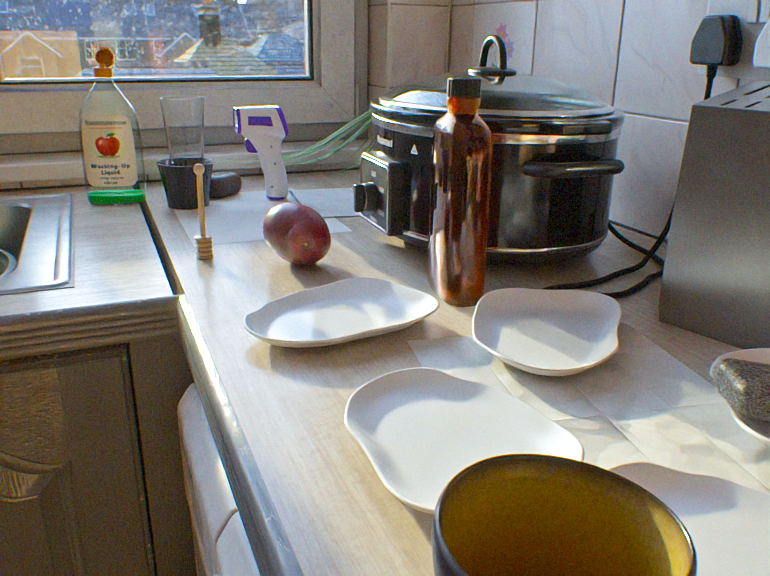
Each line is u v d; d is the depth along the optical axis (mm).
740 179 560
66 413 699
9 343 642
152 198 1113
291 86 1362
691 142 587
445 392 495
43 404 687
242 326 626
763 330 569
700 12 812
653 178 913
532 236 739
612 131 744
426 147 757
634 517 253
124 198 1062
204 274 761
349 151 1349
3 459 690
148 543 786
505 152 712
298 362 558
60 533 746
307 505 388
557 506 272
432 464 414
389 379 503
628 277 770
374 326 612
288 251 762
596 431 464
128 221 974
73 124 1229
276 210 772
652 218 923
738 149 558
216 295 700
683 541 228
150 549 790
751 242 561
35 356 683
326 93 1388
